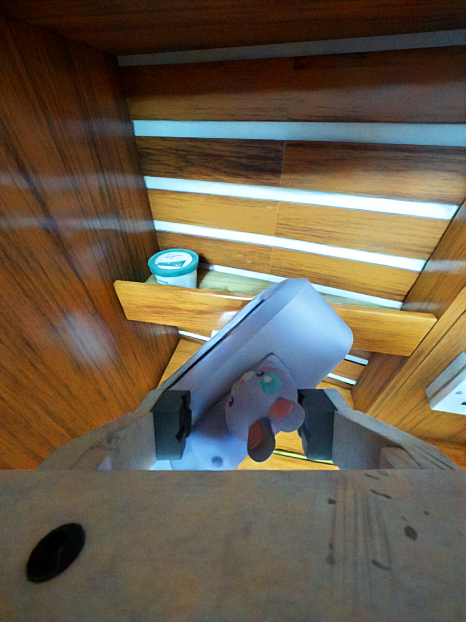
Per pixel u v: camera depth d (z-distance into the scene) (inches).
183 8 5.74
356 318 10.26
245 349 3.99
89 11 5.94
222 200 12.72
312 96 9.04
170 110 10.91
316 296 4.37
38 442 8.69
